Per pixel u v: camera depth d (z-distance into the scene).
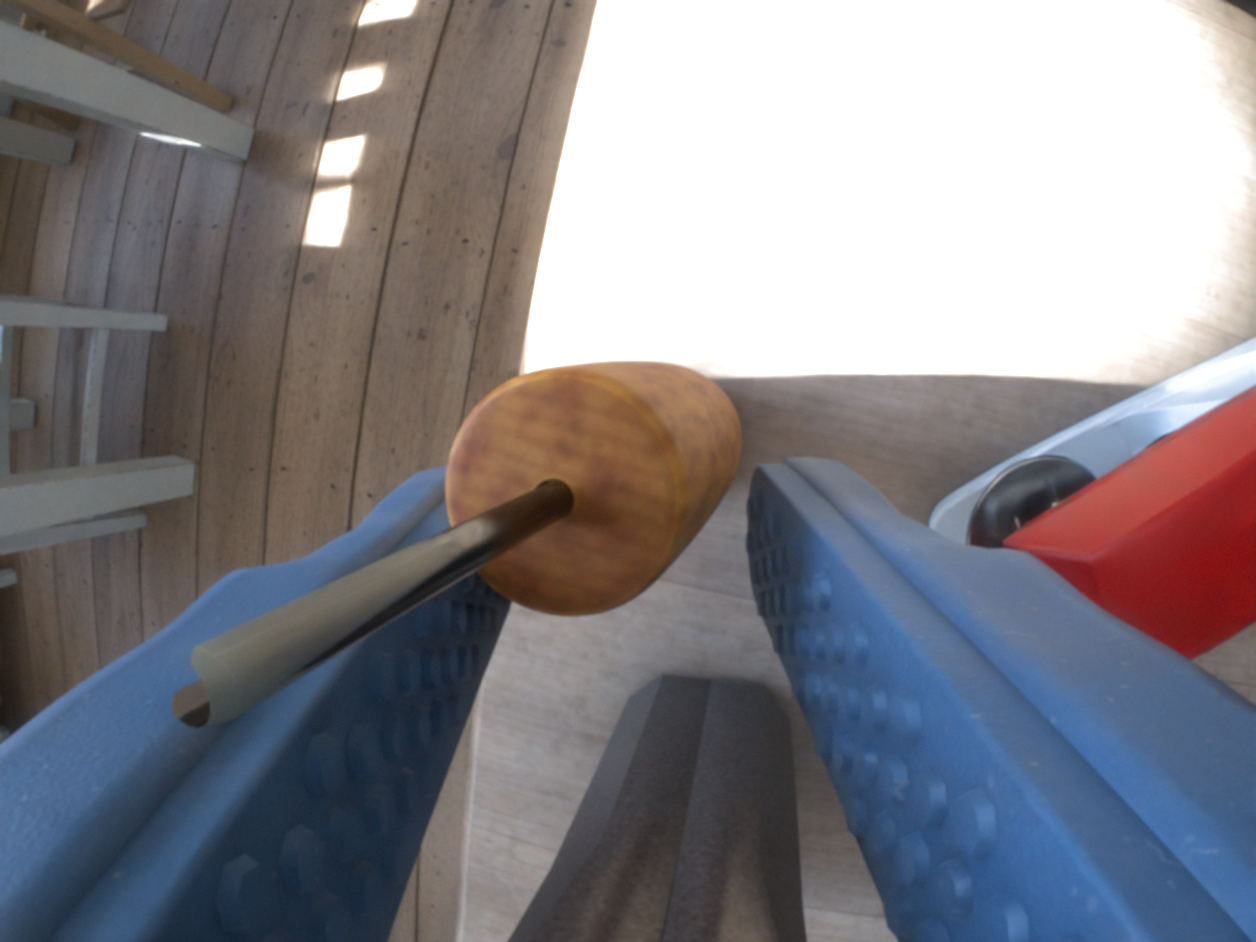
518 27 0.865
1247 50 0.111
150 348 1.040
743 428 0.146
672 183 0.142
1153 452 0.096
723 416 0.081
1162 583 0.082
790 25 0.132
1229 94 0.115
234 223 0.976
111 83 0.633
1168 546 0.081
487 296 0.922
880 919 0.156
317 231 0.952
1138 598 0.083
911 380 0.139
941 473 0.140
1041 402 0.135
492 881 0.173
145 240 1.013
